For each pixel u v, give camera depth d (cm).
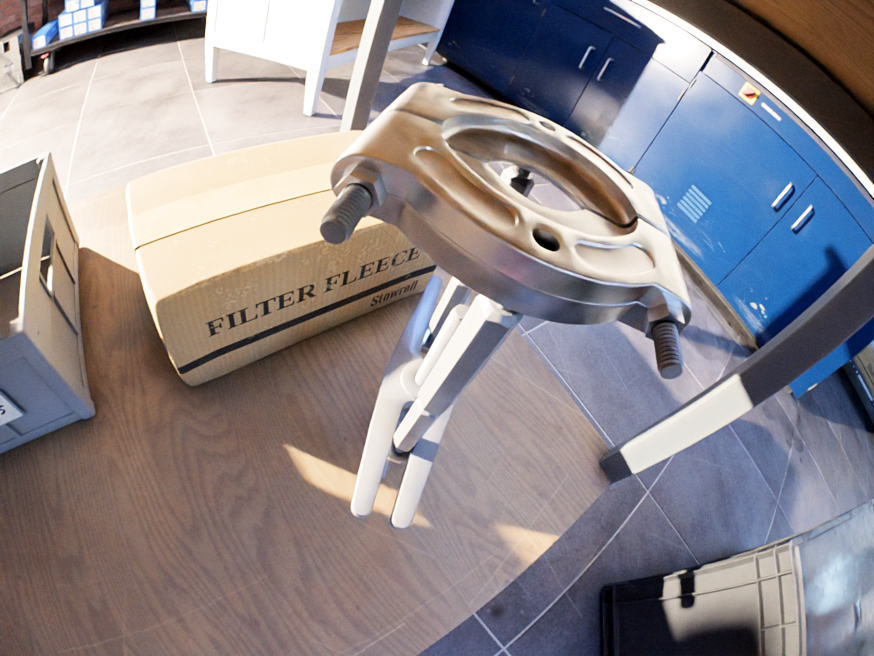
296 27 102.3
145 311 40.4
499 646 50.8
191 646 22.2
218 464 34.3
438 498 40.1
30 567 18.0
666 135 134.7
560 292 14.1
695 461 88.7
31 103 88.5
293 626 27.3
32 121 83.0
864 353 150.4
